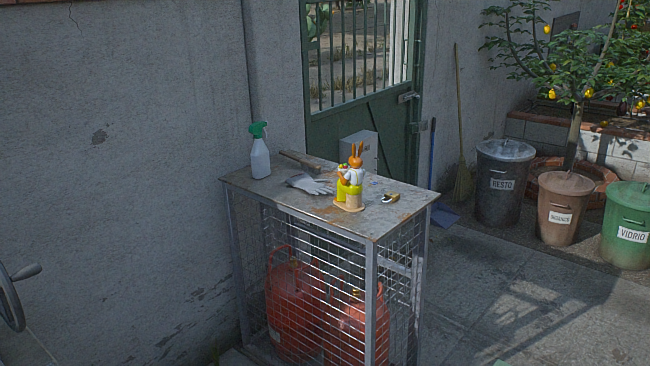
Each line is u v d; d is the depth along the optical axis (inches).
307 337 90.78
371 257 64.66
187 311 88.93
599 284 116.59
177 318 87.55
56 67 61.45
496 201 138.93
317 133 105.47
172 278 84.24
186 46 75.06
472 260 127.47
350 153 111.09
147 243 78.51
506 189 136.17
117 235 74.05
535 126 184.65
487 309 109.54
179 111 77.04
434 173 149.61
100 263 73.11
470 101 161.47
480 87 164.82
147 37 69.83
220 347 98.37
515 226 143.07
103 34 64.94
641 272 120.50
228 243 92.45
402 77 125.08
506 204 138.59
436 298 113.48
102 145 68.63
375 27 110.90
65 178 65.85
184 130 78.64
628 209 115.71
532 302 111.18
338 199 71.40
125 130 70.74
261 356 94.73
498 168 134.24
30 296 66.39
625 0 240.23
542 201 131.15
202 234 86.91
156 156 75.78
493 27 160.25
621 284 116.35
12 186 61.09
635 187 119.65
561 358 95.36
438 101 139.52
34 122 61.11
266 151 80.94
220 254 91.53
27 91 59.60
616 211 118.66
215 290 92.96
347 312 79.47
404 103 130.29
